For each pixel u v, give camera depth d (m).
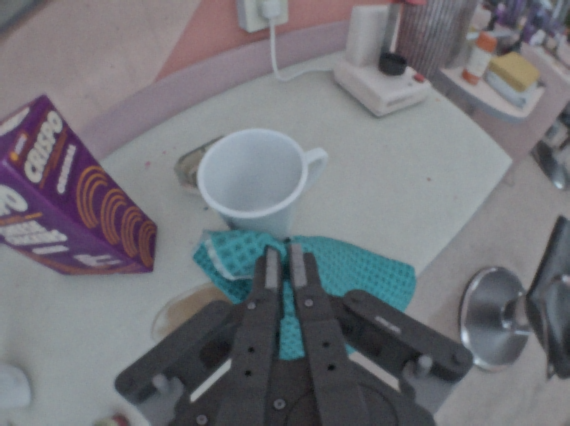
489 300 0.954
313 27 0.404
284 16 0.339
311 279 0.120
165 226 0.294
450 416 0.767
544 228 1.189
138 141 0.365
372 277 0.242
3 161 0.078
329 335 0.078
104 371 0.208
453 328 0.975
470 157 0.343
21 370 0.177
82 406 0.180
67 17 0.170
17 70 0.163
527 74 0.520
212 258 0.144
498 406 0.735
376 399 0.060
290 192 0.252
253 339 0.079
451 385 0.062
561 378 0.405
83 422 0.169
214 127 0.370
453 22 0.428
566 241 0.573
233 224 0.201
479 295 0.993
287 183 0.251
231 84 0.408
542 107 0.699
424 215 0.296
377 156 0.339
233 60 0.371
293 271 0.120
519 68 0.534
